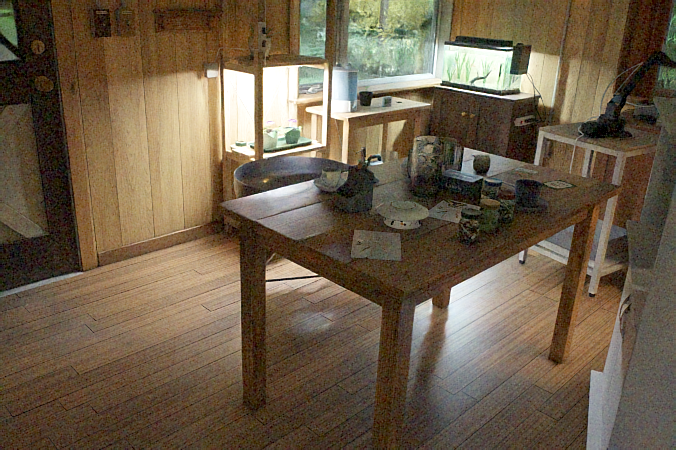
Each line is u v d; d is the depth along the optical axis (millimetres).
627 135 2904
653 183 1959
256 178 3000
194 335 2496
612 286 3082
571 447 1961
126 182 3031
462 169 2299
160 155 3124
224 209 1806
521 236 1698
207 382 2205
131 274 2986
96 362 2289
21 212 2721
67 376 2202
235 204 1832
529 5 4203
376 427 1609
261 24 2882
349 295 2879
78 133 2772
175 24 2958
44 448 1858
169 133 3124
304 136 3805
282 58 3239
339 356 2399
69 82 2678
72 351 2350
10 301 2687
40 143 2681
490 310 2797
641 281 1583
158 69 2978
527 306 2848
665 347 1569
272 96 3533
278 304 2769
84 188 2868
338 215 1780
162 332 2506
